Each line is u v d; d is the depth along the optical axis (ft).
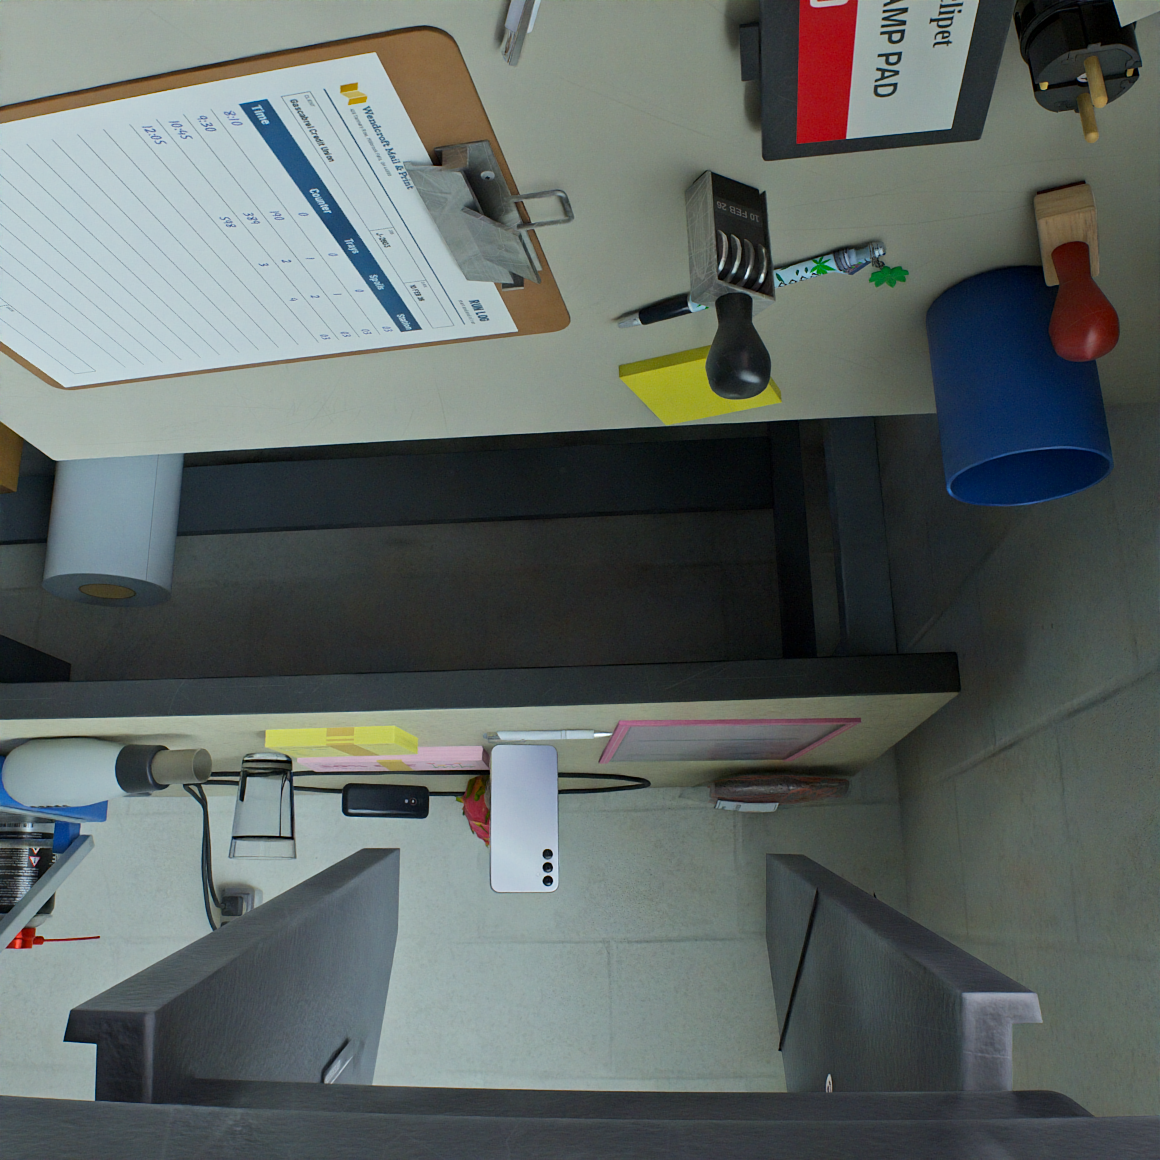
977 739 4.204
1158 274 1.851
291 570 6.465
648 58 1.371
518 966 5.723
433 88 1.403
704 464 6.043
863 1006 0.285
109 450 2.511
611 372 2.188
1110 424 2.800
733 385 1.506
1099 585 2.923
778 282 1.824
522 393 2.271
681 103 1.451
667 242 1.761
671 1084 5.489
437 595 6.335
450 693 3.537
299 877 5.962
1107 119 1.475
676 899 5.741
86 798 3.870
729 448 6.055
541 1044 5.604
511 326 1.988
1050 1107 0.196
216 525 6.226
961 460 1.821
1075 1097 3.184
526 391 2.263
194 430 2.416
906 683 3.404
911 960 0.244
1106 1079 2.938
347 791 5.411
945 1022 0.219
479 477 6.150
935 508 4.742
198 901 5.977
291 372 2.166
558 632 6.205
